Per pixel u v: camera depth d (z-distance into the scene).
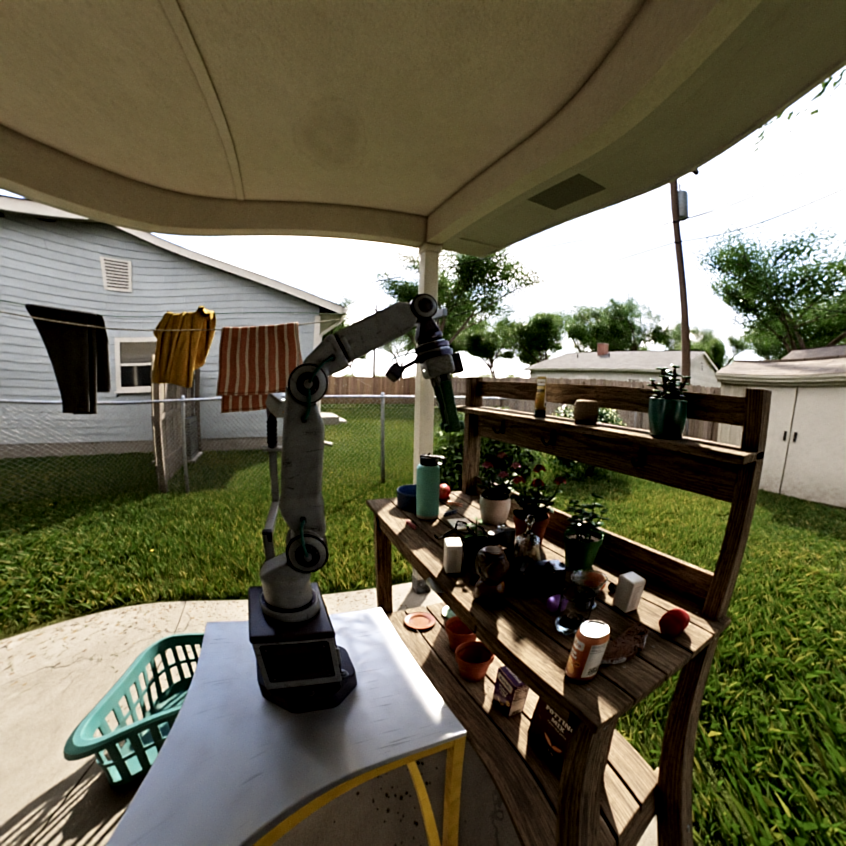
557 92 0.902
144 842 0.407
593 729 0.445
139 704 1.159
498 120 1.046
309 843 0.822
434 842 0.699
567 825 0.530
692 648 0.588
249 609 0.612
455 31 0.765
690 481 0.821
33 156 1.242
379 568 1.689
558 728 0.812
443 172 1.485
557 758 0.811
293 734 0.513
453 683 1.229
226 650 0.706
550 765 0.820
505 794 0.752
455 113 1.021
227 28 0.806
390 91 0.924
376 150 1.267
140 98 1.001
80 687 1.240
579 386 1.201
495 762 0.835
